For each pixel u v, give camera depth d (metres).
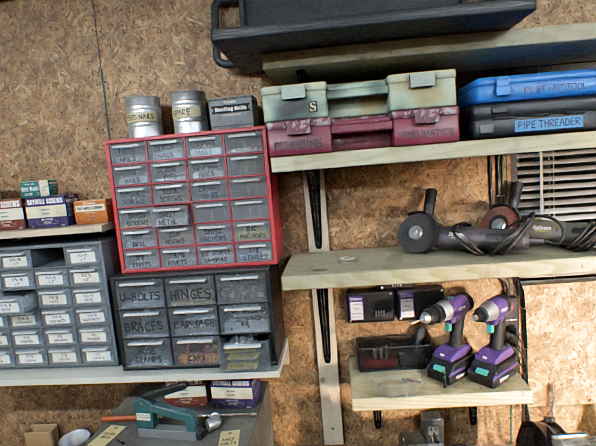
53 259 1.416
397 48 1.020
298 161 1.072
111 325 1.318
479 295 1.387
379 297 1.366
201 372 1.251
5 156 1.447
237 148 1.251
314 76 1.180
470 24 0.937
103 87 1.392
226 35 0.907
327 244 1.383
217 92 1.366
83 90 1.398
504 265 1.067
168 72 1.370
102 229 1.247
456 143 1.038
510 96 1.021
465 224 1.221
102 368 1.327
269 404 1.424
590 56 1.186
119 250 1.285
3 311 1.276
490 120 1.033
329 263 1.211
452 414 1.446
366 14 0.884
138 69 1.376
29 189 1.298
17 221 1.311
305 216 1.396
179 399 1.307
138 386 1.463
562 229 1.042
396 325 1.420
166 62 1.366
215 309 1.409
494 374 1.172
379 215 1.378
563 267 1.056
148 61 1.370
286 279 1.113
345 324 1.433
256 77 1.351
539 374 1.394
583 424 1.416
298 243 1.410
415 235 1.242
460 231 1.183
